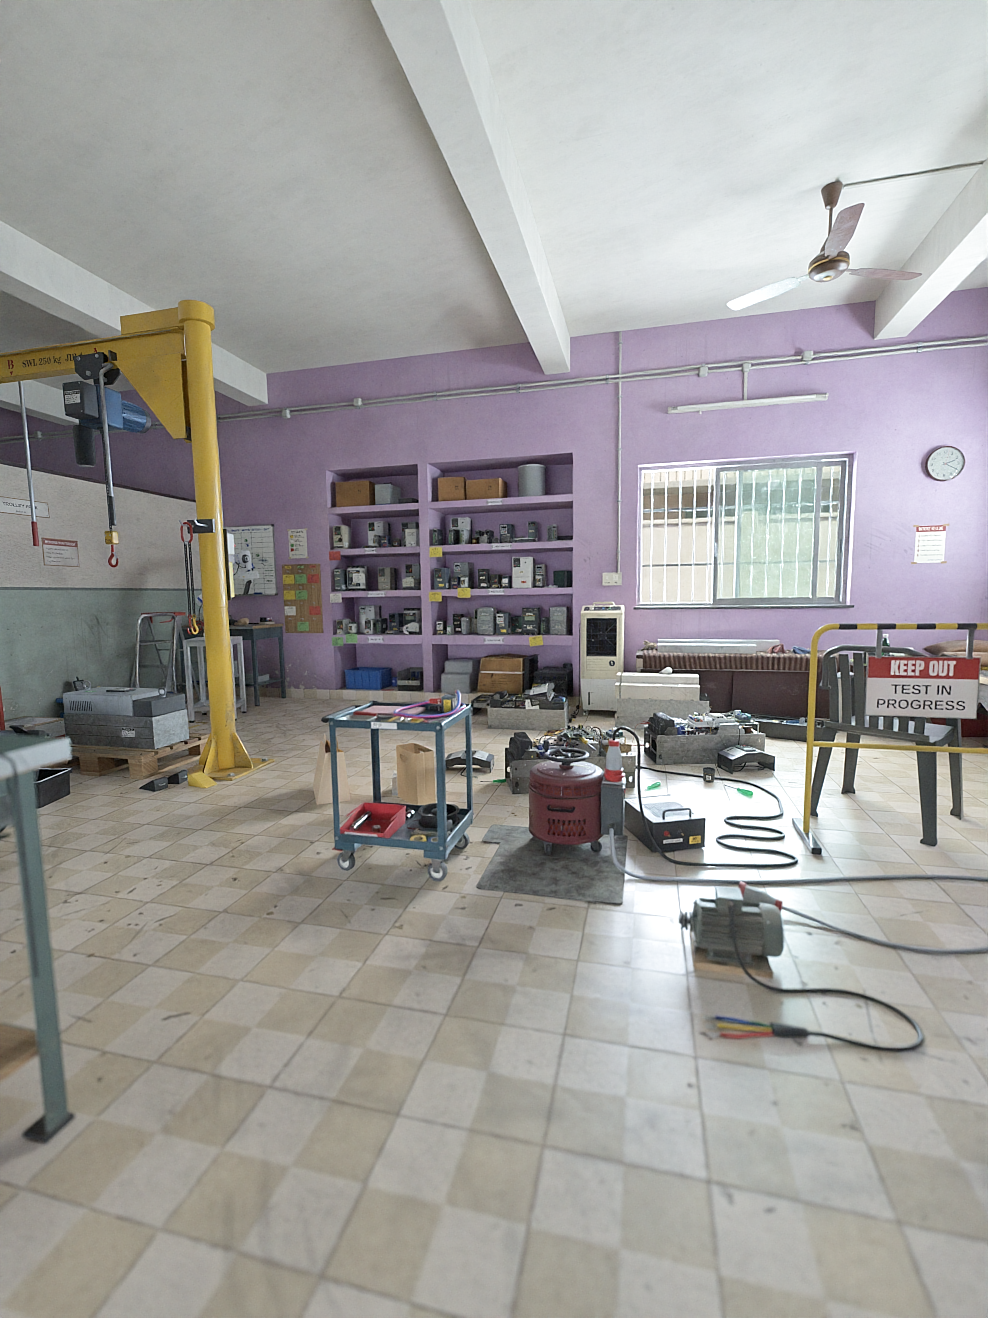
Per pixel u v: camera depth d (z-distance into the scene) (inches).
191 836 106.71
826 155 124.01
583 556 217.01
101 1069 53.97
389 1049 55.85
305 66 101.48
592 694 204.71
